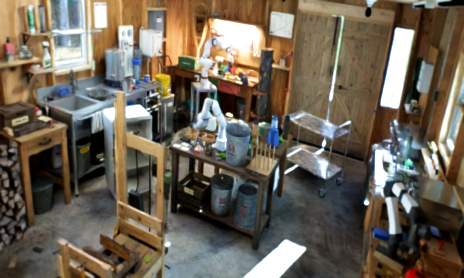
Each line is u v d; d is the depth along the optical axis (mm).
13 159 3148
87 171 4237
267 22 6210
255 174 3430
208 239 3711
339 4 5574
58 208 3868
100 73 4990
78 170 4131
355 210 4605
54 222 3650
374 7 5443
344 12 5569
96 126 4076
